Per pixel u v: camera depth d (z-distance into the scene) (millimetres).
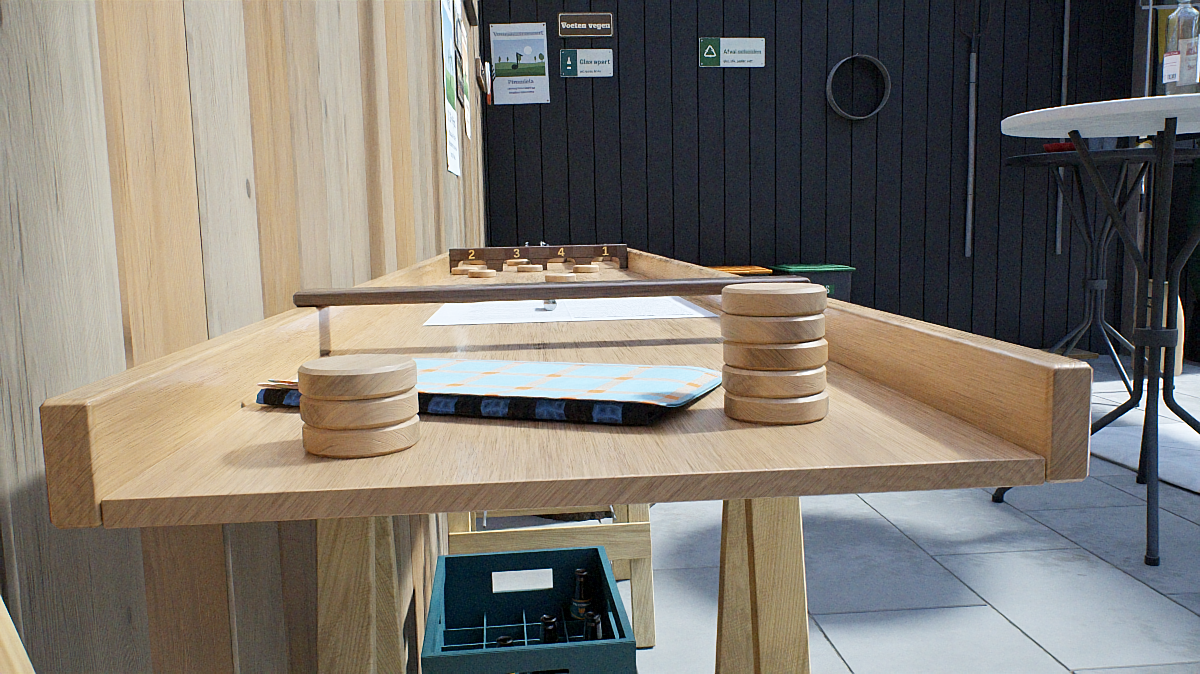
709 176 5158
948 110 5223
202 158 644
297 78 921
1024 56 5221
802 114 5158
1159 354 2463
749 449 400
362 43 1305
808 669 773
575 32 5000
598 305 1088
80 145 467
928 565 2252
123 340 510
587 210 5126
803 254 5254
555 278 1526
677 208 5165
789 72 5125
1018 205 5322
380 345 776
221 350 491
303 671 875
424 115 2094
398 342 793
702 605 2050
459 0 3325
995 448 392
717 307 1028
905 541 2421
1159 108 2100
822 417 452
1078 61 5250
